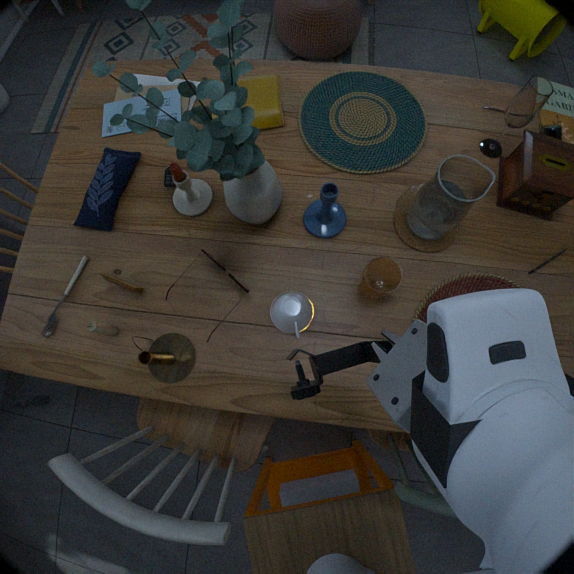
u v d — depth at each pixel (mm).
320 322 705
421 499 568
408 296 707
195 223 775
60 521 1304
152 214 787
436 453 168
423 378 207
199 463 1344
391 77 838
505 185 736
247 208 652
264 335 705
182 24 1926
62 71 1903
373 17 1861
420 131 794
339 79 844
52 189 824
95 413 1412
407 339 286
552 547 89
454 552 1198
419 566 1195
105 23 1986
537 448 123
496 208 742
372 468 938
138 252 766
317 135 806
